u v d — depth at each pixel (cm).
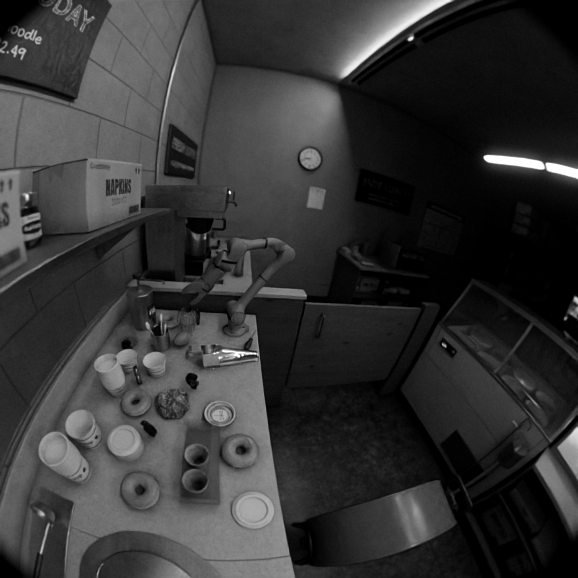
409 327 151.4
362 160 253.4
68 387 49.1
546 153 109.7
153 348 82.2
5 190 12.1
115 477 34.7
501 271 293.7
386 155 252.3
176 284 110.0
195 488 39.2
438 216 305.4
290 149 237.0
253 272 307.1
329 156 246.8
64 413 43.5
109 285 83.5
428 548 57.6
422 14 44.8
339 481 112.1
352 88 200.0
